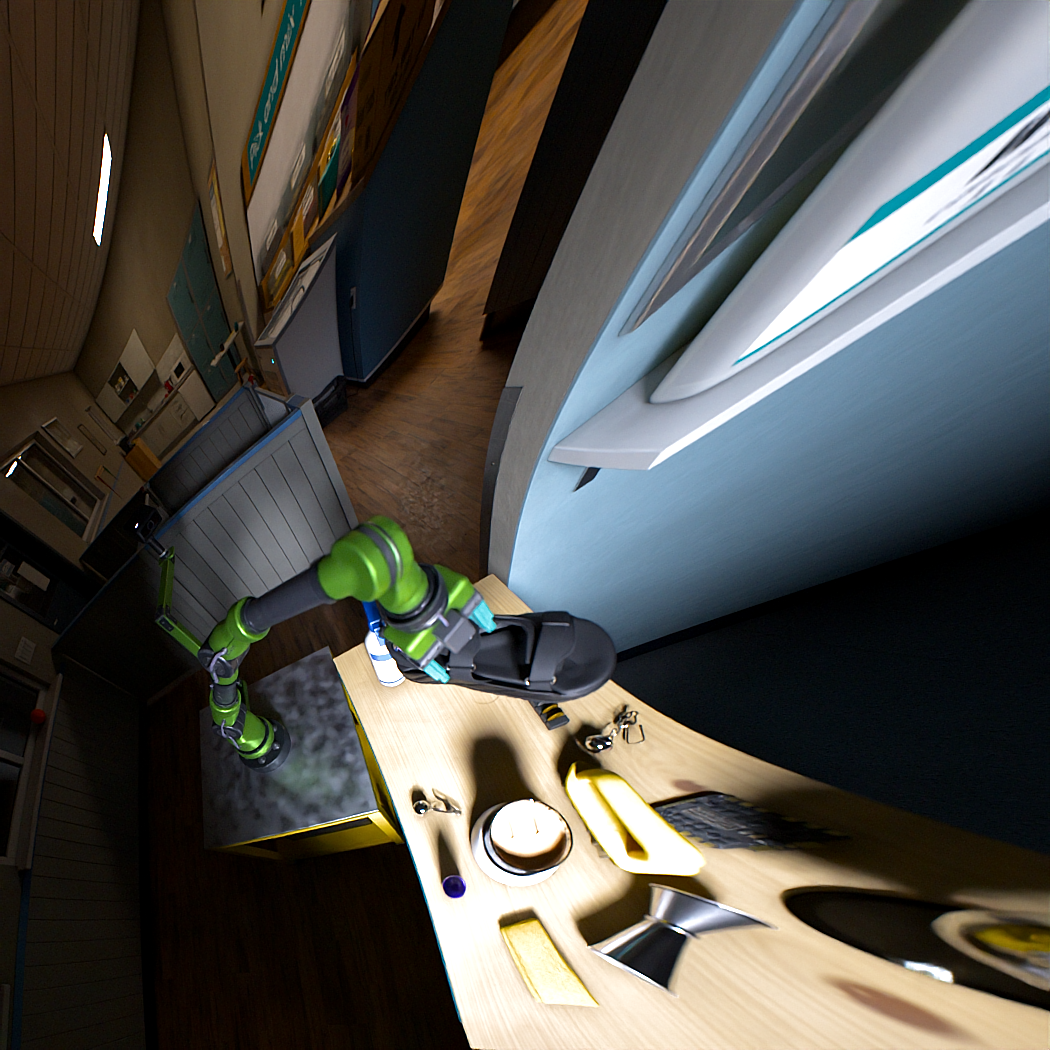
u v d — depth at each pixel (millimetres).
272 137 2913
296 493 1513
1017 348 471
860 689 730
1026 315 447
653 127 316
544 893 376
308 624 2028
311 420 1192
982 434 548
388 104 1822
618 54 1364
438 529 1582
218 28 2731
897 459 546
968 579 742
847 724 719
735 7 293
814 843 291
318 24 2771
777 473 514
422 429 1893
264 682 1079
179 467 2378
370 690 685
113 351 5502
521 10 2650
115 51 3641
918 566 765
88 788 2076
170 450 6951
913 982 269
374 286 2106
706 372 333
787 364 317
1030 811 644
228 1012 1488
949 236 306
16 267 2540
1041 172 299
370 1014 1101
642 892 323
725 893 301
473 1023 377
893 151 283
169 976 1799
